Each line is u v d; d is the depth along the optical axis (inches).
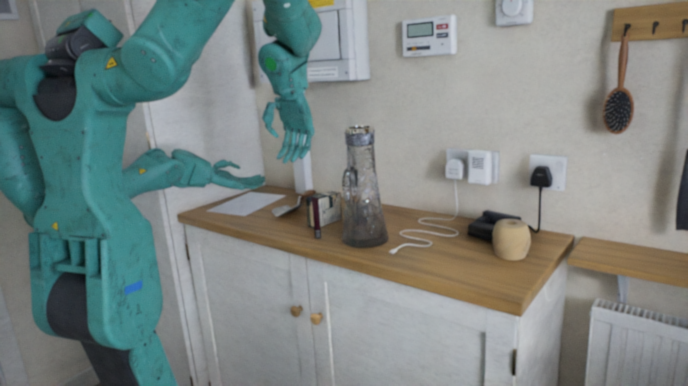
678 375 41.78
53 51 34.11
